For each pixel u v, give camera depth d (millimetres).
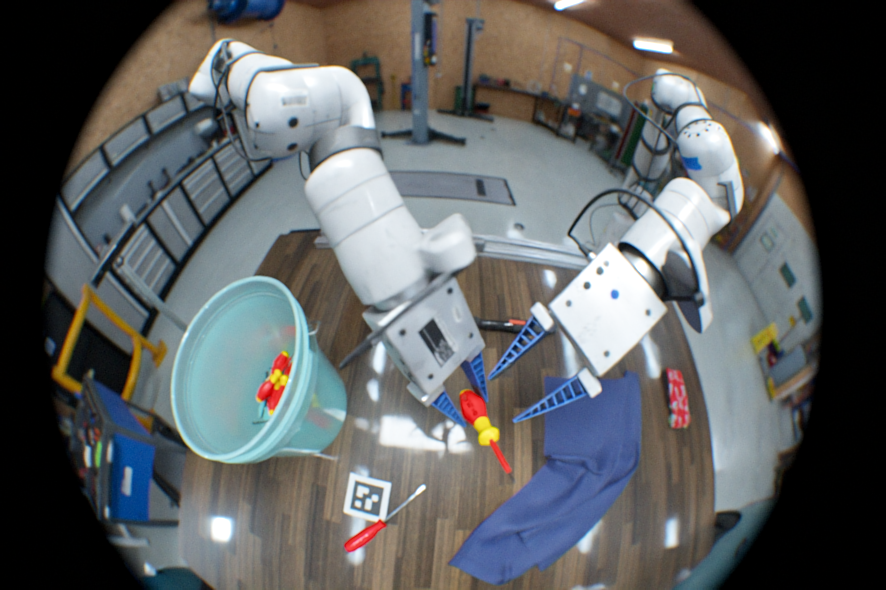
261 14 1104
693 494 261
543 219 2150
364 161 139
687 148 97
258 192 2629
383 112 5311
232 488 334
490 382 536
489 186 2476
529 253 755
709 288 1818
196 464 337
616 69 3113
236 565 208
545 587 242
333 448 438
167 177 1308
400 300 180
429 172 2645
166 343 1227
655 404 466
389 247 156
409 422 483
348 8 2677
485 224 2031
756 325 1430
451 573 289
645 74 2594
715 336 1360
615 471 382
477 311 648
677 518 240
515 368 556
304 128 118
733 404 876
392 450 446
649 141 279
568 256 784
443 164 2804
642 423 442
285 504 347
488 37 3508
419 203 2203
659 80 143
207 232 2094
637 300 143
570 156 3696
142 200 1048
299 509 347
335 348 576
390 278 163
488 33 3404
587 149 4450
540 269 749
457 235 138
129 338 954
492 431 215
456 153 3085
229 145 2045
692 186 98
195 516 245
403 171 2655
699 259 80
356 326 614
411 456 441
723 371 1109
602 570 233
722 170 70
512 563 290
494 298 675
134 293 1027
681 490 289
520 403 506
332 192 136
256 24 1321
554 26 2745
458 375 546
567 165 3296
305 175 2772
